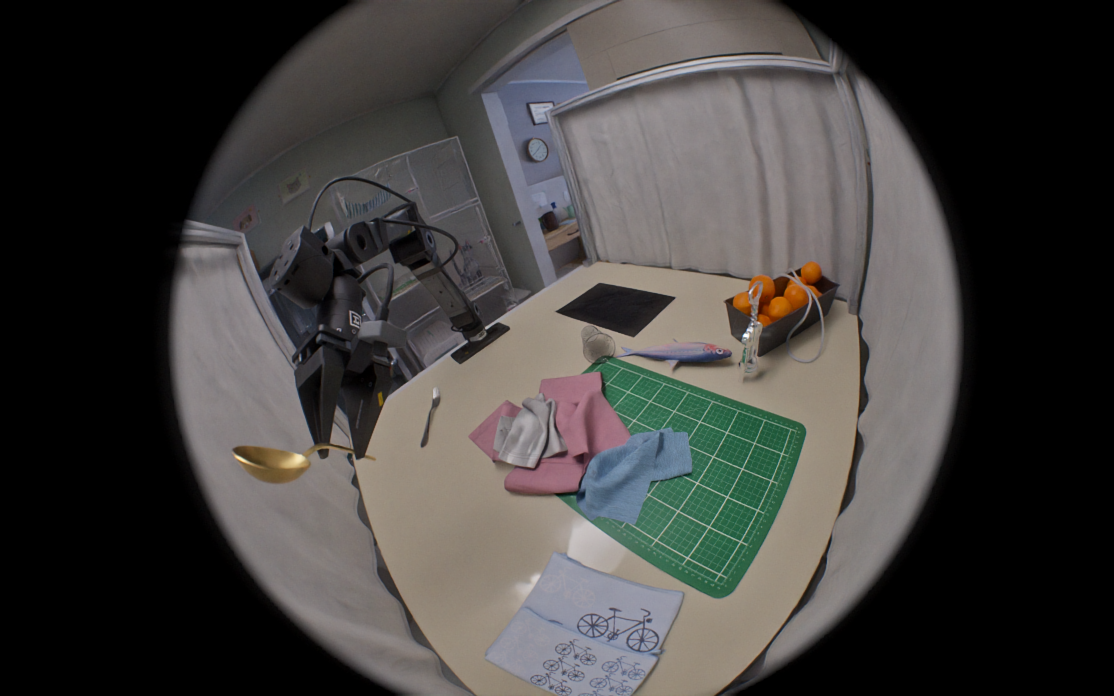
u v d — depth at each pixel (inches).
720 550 9.84
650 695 3.88
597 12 25.57
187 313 4.00
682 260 34.83
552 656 6.87
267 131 25.11
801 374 16.48
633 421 18.53
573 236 107.73
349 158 58.43
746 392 17.33
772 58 11.05
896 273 8.29
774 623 5.03
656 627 7.41
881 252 11.37
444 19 28.17
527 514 14.77
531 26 35.11
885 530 2.89
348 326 9.76
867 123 7.45
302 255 7.63
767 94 15.11
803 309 17.75
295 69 13.95
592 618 8.64
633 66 31.02
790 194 20.12
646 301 31.06
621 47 29.36
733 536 10.17
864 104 6.07
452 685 4.71
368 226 13.14
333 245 11.24
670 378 20.72
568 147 36.35
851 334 16.91
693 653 5.61
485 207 87.65
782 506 10.24
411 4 17.50
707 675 3.99
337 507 12.88
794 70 10.99
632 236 37.78
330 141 51.53
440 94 66.68
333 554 9.06
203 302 6.43
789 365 17.60
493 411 23.16
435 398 26.32
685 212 30.85
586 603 9.34
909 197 4.72
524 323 34.57
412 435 22.90
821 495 9.41
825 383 14.87
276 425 12.05
